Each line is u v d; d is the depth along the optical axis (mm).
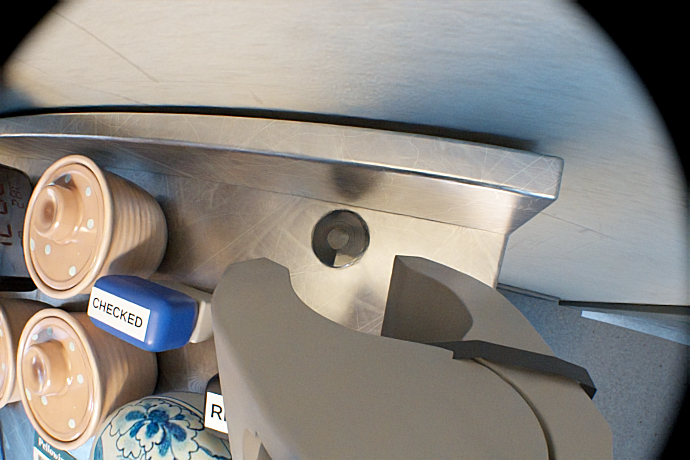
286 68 142
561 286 635
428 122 160
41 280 250
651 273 311
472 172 140
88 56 158
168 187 303
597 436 54
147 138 198
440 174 144
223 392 94
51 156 333
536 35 85
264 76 153
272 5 103
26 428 374
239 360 70
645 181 142
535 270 529
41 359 229
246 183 259
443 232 228
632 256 277
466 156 141
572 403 62
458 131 160
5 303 283
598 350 919
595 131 121
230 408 87
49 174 250
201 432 199
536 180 132
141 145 209
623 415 885
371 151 154
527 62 98
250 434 83
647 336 871
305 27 111
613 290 496
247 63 144
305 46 123
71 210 230
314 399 61
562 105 114
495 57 101
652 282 349
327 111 175
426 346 76
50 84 204
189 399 226
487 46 97
